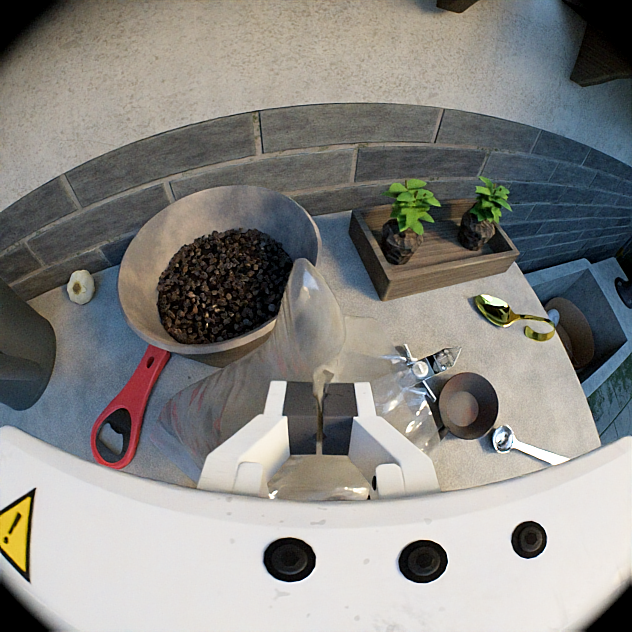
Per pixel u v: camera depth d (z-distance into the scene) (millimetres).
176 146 277
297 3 168
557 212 605
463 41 218
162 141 264
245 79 235
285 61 227
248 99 257
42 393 268
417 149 372
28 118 149
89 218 303
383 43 223
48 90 140
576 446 256
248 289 295
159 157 280
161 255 299
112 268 371
